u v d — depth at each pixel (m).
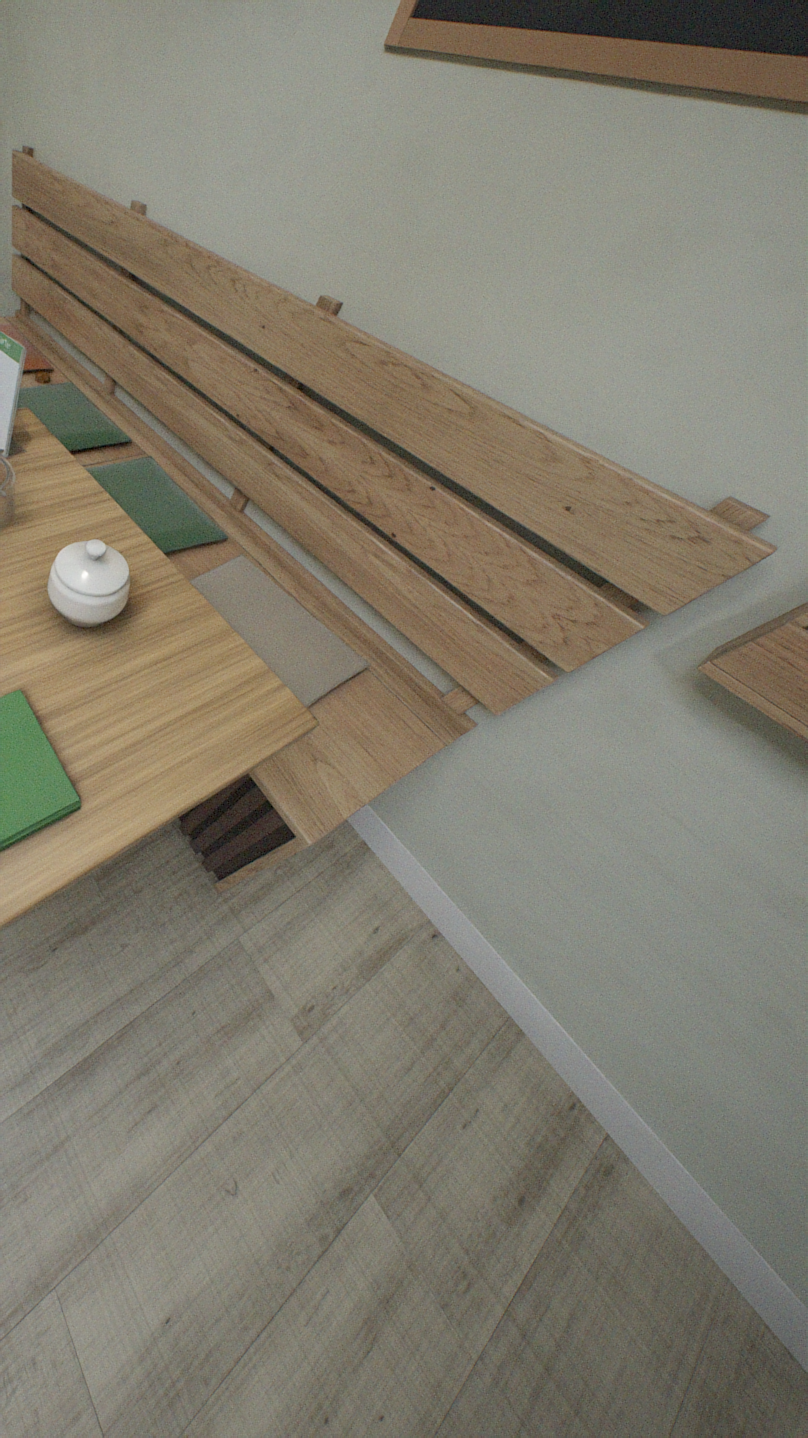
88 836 0.392
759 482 0.525
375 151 0.725
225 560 1.088
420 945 1.055
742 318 0.501
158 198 1.105
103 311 1.340
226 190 0.954
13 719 0.431
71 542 0.616
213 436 1.135
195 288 1.041
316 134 0.786
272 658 0.872
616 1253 0.800
